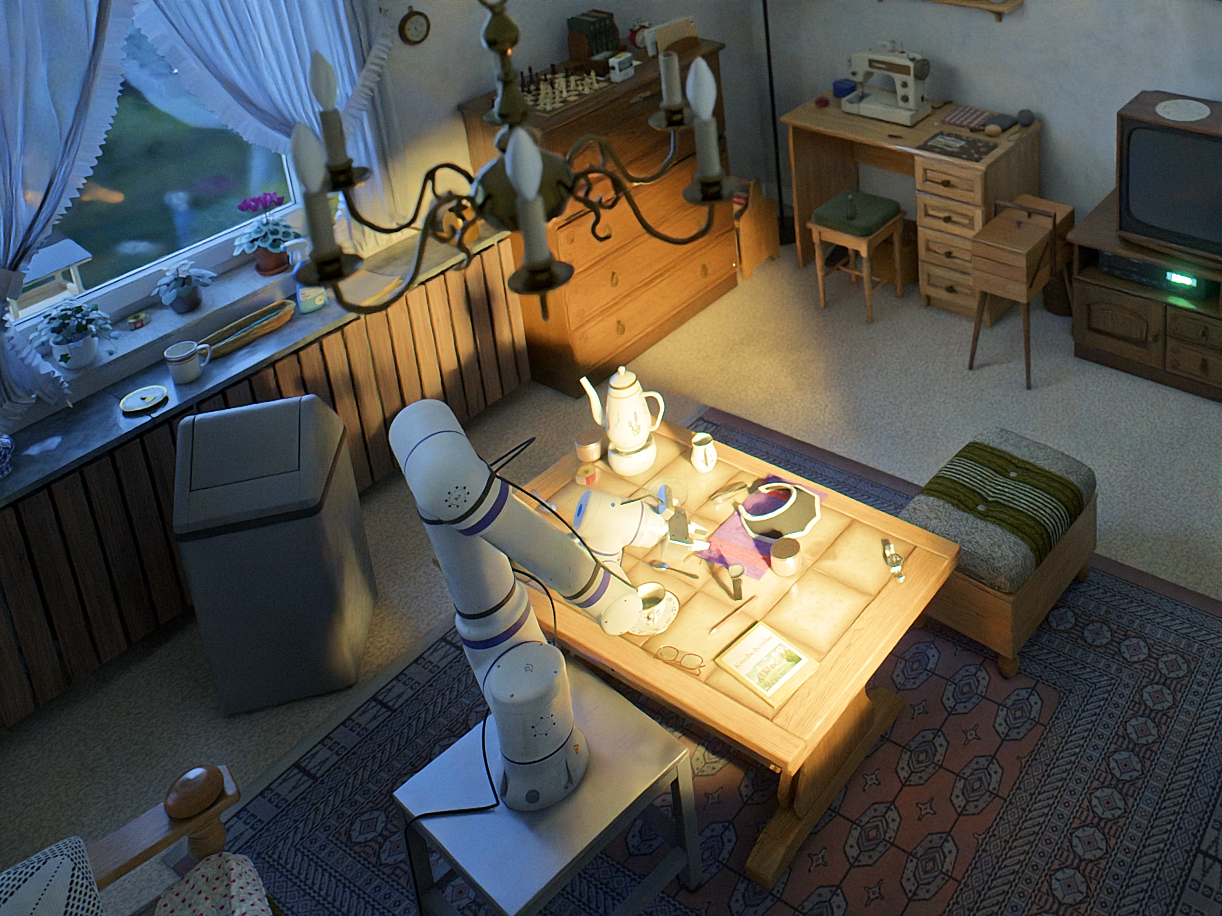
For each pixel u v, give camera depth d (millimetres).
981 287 4770
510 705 2655
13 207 3391
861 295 5443
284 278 4151
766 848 2999
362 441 4189
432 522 2650
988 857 3017
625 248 4873
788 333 5179
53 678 3465
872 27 5672
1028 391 4752
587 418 4685
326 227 1359
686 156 5446
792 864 3017
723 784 3221
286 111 4048
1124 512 4118
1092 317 4835
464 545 2686
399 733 3405
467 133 4683
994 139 5142
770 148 6252
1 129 3330
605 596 2783
